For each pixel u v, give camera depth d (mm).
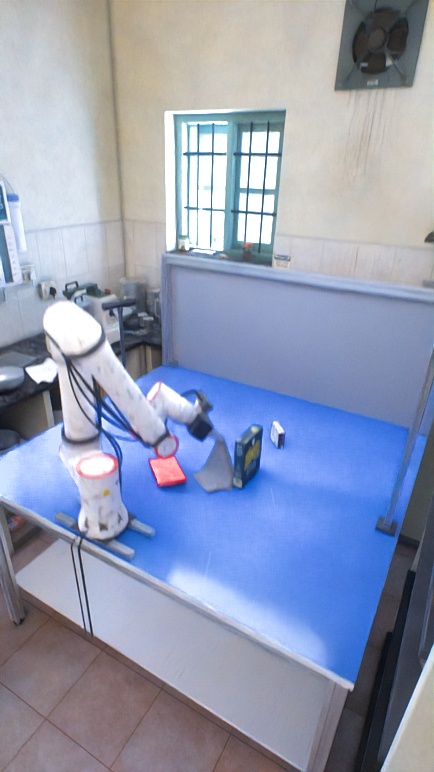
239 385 2301
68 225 2821
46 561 1994
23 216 2531
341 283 1833
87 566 1974
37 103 2428
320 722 1119
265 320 2112
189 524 1407
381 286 1750
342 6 2114
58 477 1601
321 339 2007
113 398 1194
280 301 2034
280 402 2146
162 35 2577
